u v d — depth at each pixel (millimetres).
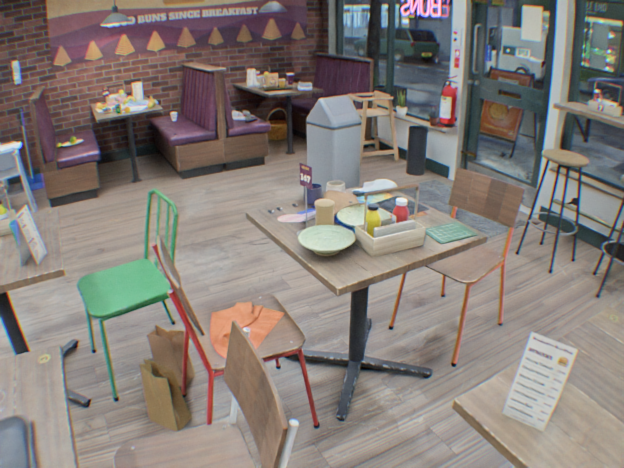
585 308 2520
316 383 2079
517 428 891
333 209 1782
